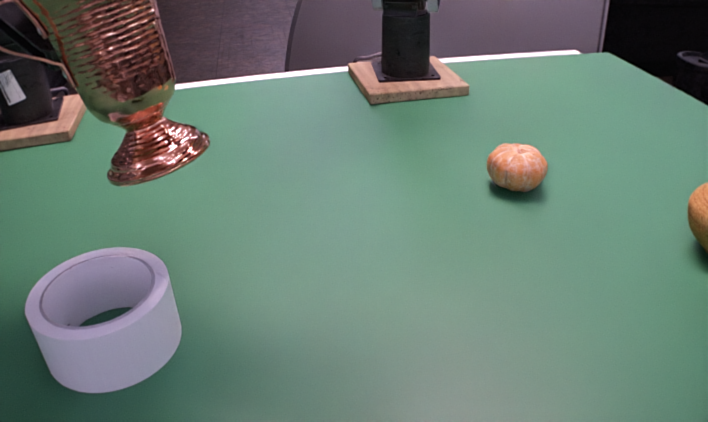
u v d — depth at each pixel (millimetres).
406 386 373
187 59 4050
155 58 333
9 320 431
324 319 430
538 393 363
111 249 427
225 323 428
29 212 573
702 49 3456
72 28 302
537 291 449
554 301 438
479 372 381
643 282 453
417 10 783
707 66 1856
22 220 560
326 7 1631
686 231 513
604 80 871
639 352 388
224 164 650
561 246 500
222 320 431
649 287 447
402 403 361
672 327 407
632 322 414
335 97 820
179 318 433
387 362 391
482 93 822
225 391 372
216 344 409
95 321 431
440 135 702
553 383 369
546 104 784
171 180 622
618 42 3334
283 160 654
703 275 457
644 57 3421
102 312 440
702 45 3439
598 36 1488
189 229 538
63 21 300
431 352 398
